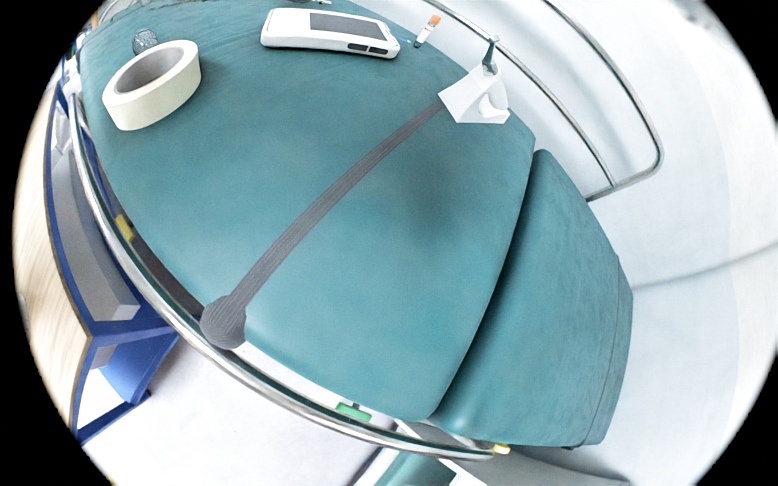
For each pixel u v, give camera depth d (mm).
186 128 124
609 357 340
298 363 129
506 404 186
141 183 98
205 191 126
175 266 107
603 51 213
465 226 224
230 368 138
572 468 351
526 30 319
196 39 134
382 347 155
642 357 469
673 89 189
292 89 181
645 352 470
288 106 174
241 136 148
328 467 495
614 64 218
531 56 368
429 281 188
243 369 145
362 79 226
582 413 251
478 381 187
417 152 225
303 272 146
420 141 232
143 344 292
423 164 224
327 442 539
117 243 107
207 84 138
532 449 544
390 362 153
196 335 133
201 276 113
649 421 267
